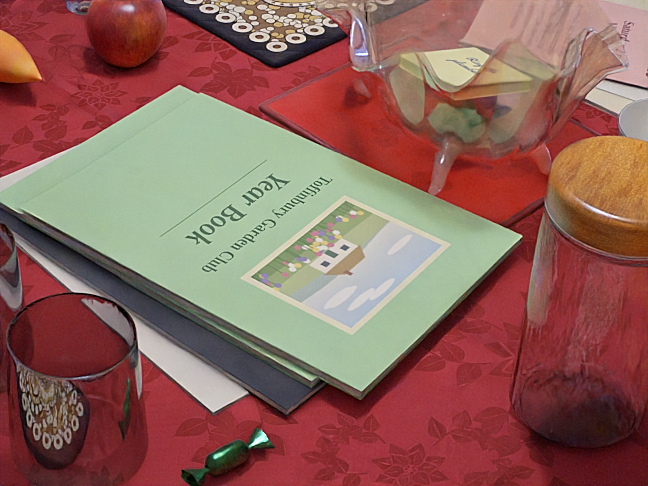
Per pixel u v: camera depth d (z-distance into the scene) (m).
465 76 1.145
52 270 1.036
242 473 0.900
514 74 1.164
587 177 0.844
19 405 0.847
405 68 1.172
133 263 1.018
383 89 1.251
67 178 1.106
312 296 1.006
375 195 1.103
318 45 1.301
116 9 1.218
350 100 1.234
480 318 1.030
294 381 0.956
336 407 0.951
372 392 0.964
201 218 1.067
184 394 0.952
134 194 1.085
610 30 1.357
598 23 1.366
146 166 1.115
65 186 1.085
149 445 0.913
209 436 0.923
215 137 1.151
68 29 1.308
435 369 0.985
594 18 1.373
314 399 0.956
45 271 1.040
